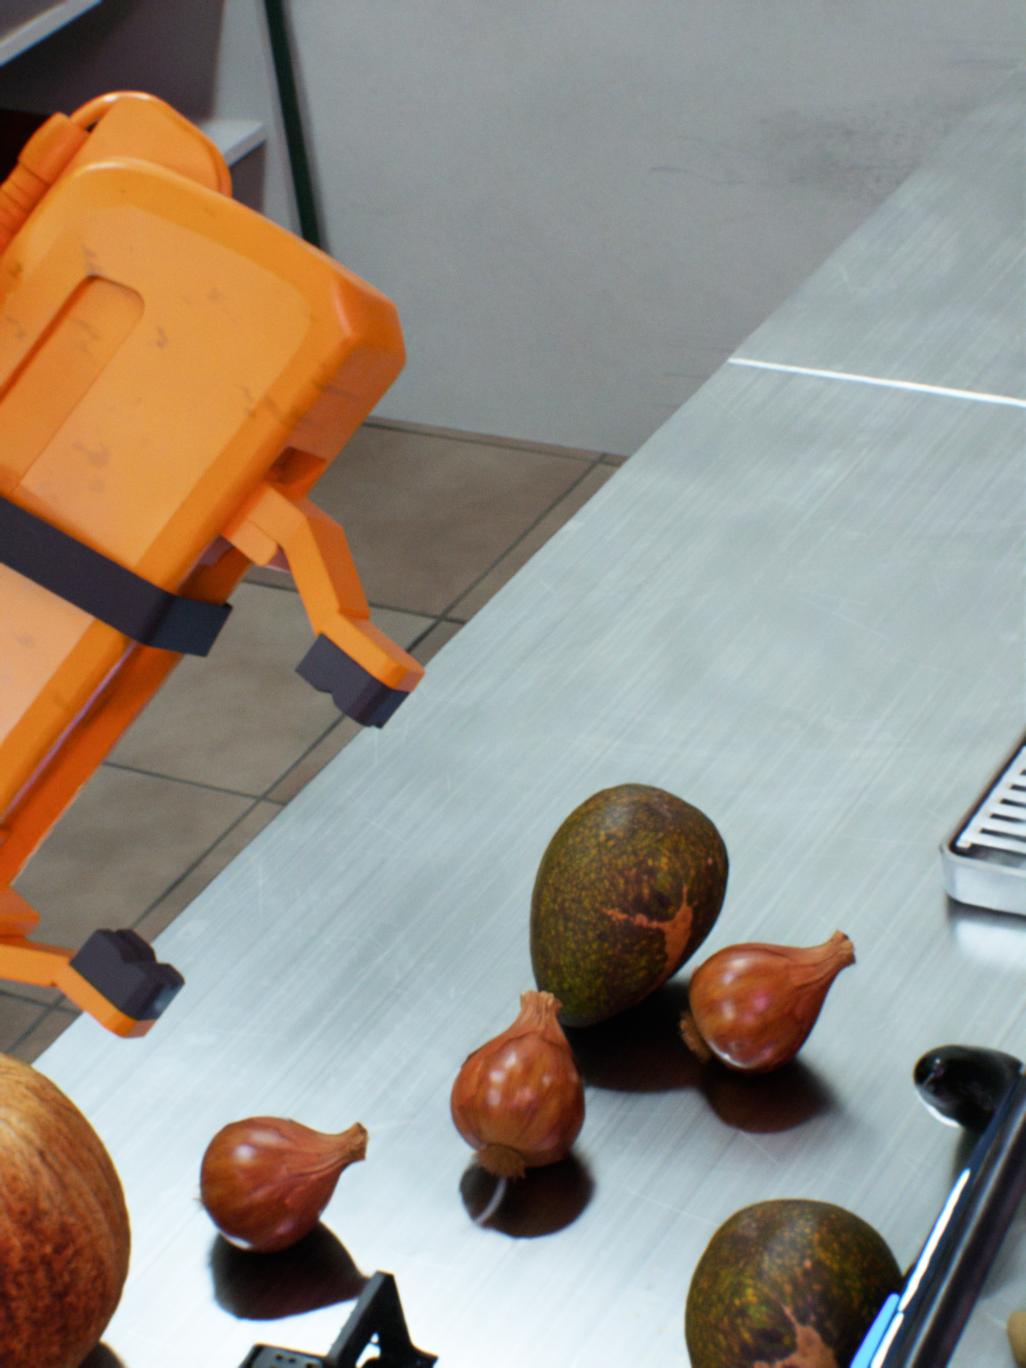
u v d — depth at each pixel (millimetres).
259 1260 1220
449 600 3383
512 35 3378
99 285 673
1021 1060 1264
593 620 1573
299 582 661
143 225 667
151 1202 1254
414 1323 1182
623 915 1280
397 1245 1218
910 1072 1267
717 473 1678
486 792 1461
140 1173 1269
